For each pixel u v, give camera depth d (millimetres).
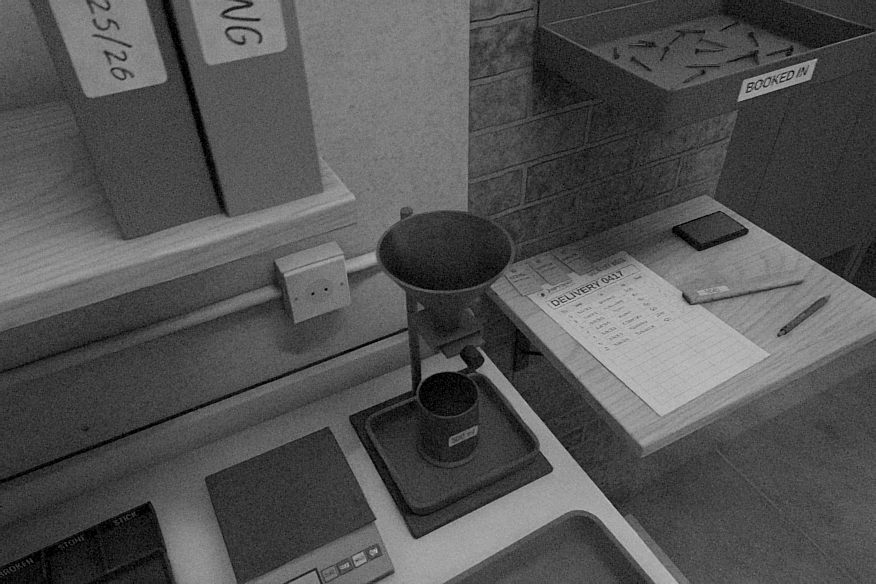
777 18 955
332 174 554
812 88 1601
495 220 1070
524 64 926
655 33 985
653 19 975
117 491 962
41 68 657
